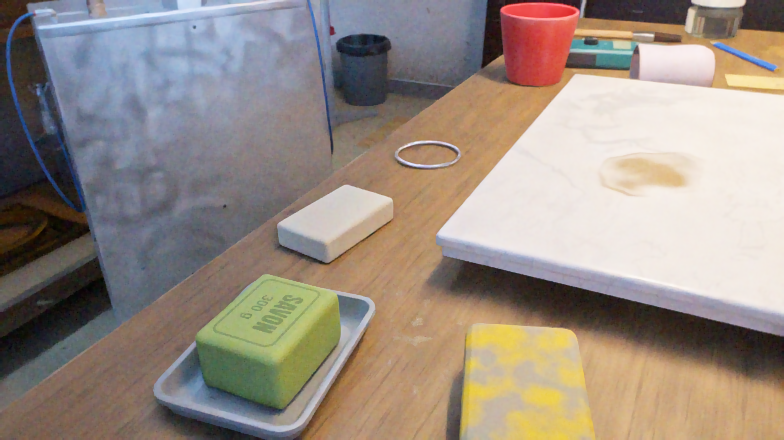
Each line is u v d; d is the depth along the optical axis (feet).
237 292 1.541
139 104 3.426
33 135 6.847
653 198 1.624
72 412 1.207
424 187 2.024
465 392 1.084
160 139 3.559
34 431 1.168
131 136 3.473
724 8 7.518
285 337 1.162
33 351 5.160
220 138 3.732
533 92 2.846
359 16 10.545
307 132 4.002
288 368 1.153
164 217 3.756
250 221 4.056
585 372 1.270
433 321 1.424
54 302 5.035
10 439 1.153
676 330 1.378
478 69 9.975
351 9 10.557
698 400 1.197
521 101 2.741
